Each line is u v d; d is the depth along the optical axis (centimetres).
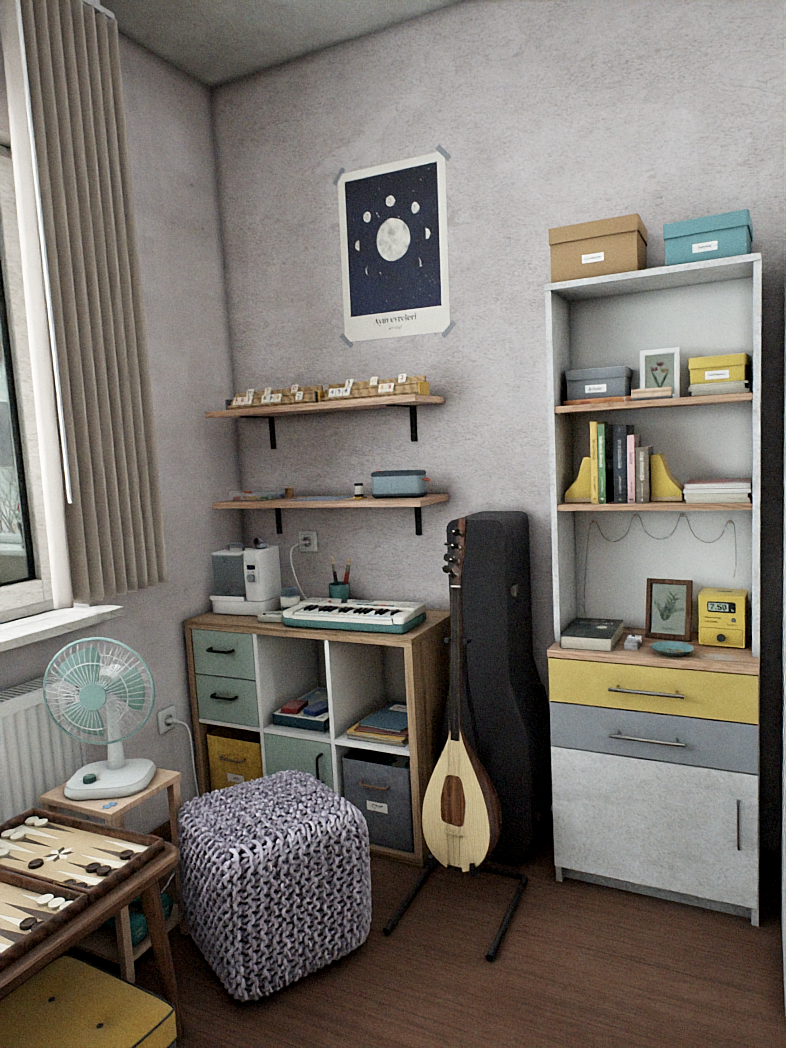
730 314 210.8
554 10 223.7
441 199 246.9
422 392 240.0
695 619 225.5
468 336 248.8
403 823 239.4
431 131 245.7
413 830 238.7
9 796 195.3
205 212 280.7
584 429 233.3
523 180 234.2
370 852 244.4
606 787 212.5
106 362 220.0
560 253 208.5
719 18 204.7
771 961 187.2
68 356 209.0
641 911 209.2
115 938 198.8
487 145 237.9
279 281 279.7
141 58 251.7
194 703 271.8
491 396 247.9
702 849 202.5
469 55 236.9
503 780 231.2
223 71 271.1
